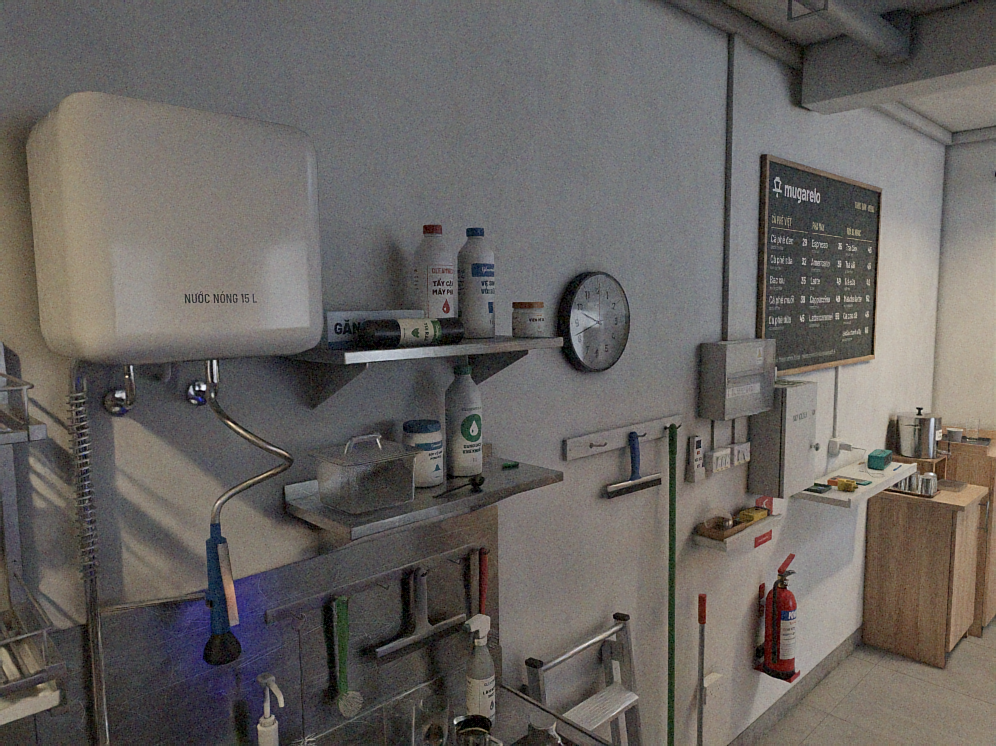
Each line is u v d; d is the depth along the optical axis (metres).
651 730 2.331
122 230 0.869
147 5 1.127
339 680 1.434
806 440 2.705
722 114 2.379
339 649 1.421
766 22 2.432
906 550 3.526
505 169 1.698
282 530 1.353
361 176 1.422
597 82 1.914
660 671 2.345
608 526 2.087
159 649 1.204
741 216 2.518
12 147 1.016
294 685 1.390
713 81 2.326
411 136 1.500
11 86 1.011
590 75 1.892
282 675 1.370
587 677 2.065
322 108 1.352
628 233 2.058
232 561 1.288
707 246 2.370
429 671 1.632
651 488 2.233
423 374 1.566
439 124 1.550
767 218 2.606
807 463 2.727
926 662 3.501
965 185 4.114
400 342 1.244
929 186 4.007
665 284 2.210
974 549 3.646
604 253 1.986
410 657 1.590
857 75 2.539
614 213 2.005
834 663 3.452
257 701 1.337
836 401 3.233
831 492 2.936
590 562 2.038
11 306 1.028
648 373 2.178
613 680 2.090
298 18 1.306
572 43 1.833
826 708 3.126
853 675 3.397
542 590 1.898
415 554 1.580
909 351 3.957
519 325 1.498
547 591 1.913
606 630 2.018
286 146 1.010
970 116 3.739
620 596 2.154
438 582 1.633
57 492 1.085
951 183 4.164
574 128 1.861
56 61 1.046
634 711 2.056
